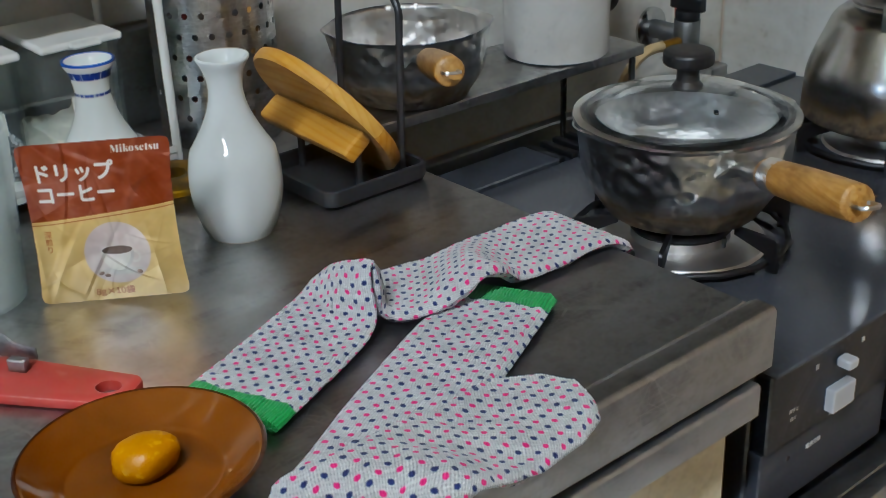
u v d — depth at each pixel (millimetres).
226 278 825
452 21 1264
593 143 965
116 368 721
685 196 936
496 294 772
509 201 1131
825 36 1190
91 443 632
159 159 766
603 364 705
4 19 1030
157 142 761
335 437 632
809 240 1031
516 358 708
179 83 1031
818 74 1184
